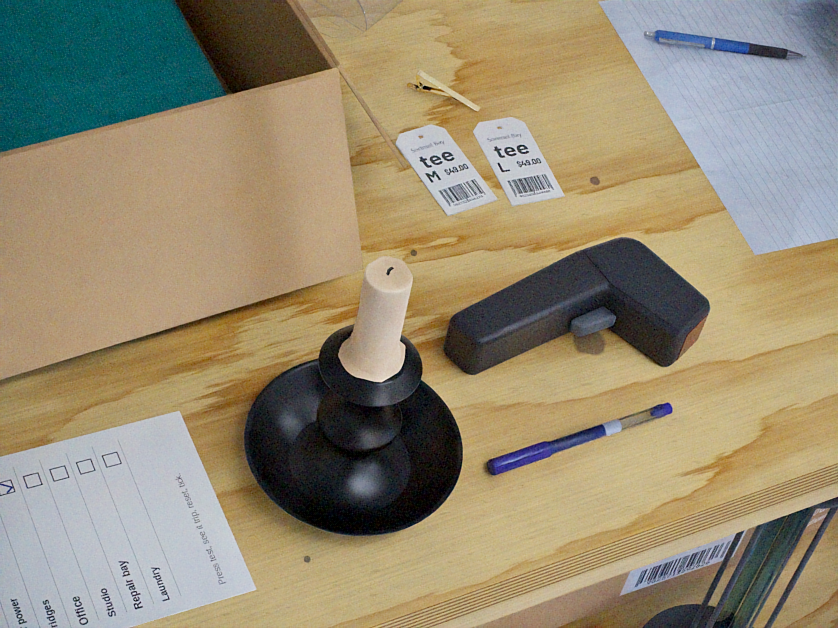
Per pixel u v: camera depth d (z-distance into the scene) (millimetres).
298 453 1267
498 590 1238
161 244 1256
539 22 1586
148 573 1192
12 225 1201
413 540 1239
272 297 1352
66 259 1227
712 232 1459
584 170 1481
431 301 1372
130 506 1221
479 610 1249
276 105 1264
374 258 1390
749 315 1410
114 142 1216
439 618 1230
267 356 1317
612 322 1357
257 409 1258
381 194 1432
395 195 1434
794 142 1537
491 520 1258
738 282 1430
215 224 1271
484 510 1262
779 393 1366
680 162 1504
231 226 1277
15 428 1248
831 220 1486
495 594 1240
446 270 1393
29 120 1333
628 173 1487
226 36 1443
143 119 1223
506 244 1419
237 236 1282
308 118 1279
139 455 1247
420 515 1223
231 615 1183
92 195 1221
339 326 1344
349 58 1523
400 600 1208
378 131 1475
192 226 1263
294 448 1269
